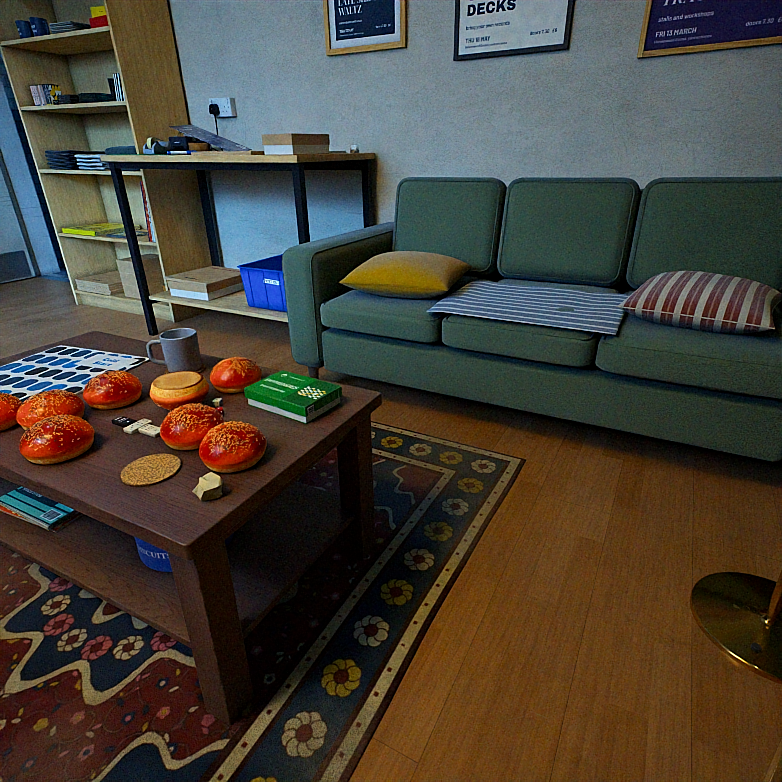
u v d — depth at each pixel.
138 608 0.982
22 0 2.908
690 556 1.275
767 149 1.811
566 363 1.523
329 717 0.924
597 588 1.186
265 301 2.502
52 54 3.074
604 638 1.068
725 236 1.706
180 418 0.929
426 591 1.177
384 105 2.371
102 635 1.090
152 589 1.023
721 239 1.713
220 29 2.619
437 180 2.149
